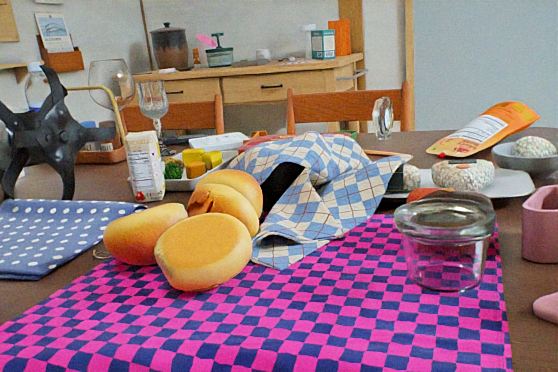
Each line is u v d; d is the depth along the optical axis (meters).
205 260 0.479
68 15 3.140
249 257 0.506
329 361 0.377
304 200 0.652
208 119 1.777
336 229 0.601
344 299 0.463
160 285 0.525
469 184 0.668
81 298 0.515
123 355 0.409
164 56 3.454
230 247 0.488
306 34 3.307
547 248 0.490
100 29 3.401
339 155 0.817
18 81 2.791
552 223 0.483
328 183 0.758
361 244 0.578
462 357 0.369
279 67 2.918
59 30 3.052
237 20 3.599
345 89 3.159
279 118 3.701
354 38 3.361
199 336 0.424
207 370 0.396
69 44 3.112
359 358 0.376
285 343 0.402
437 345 0.386
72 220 0.742
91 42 3.323
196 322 0.448
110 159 1.124
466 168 0.678
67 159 0.821
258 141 0.938
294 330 0.421
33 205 0.793
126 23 3.649
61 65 3.008
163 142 1.278
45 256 0.617
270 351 0.395
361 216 0.650
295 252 0.562
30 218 0.770
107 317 0.473
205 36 3.543
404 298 0.455
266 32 3.555
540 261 0.495
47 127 0.791
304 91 2.937
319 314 0.441
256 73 2.976
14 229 0.734
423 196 0.547
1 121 0.838
